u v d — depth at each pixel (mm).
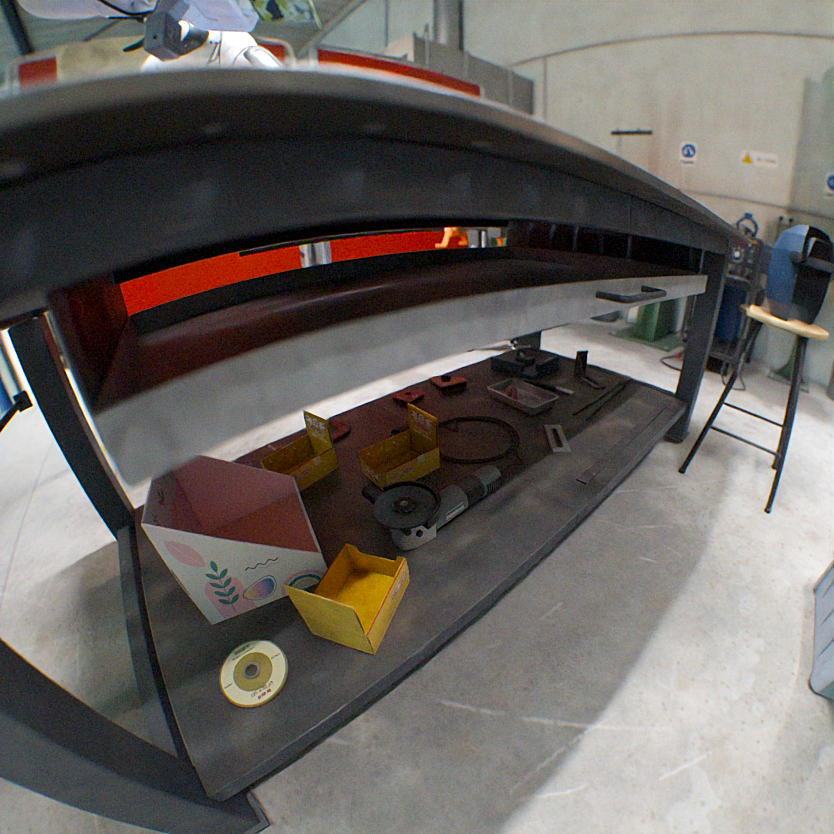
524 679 701
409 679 702
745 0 1067
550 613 833
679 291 748
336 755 560
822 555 896
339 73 111
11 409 409
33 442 1618
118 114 70
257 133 145
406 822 468
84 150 82
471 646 768
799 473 1263
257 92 96
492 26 2399
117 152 101
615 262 1087
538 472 943
